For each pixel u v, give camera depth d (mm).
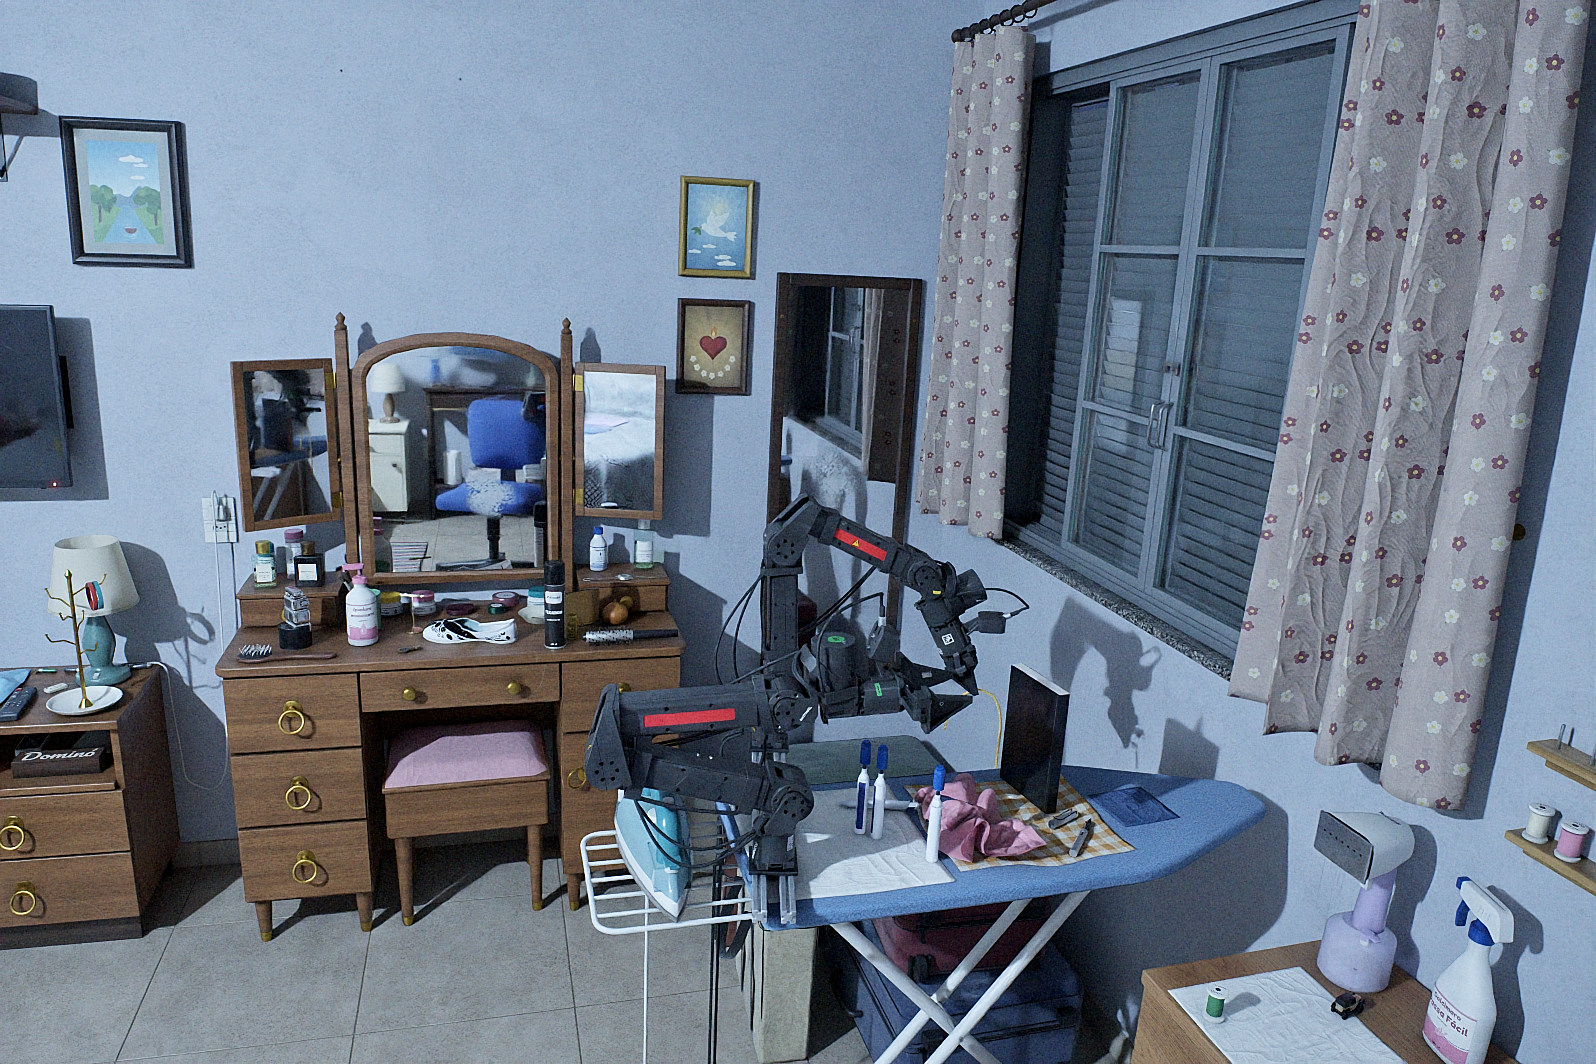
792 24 2828
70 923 2581
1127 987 2379
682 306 2919
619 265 2869
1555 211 1264
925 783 1850
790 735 3370
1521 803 1432
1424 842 1591
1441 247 1399
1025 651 2821
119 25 2422
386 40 2582
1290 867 1873
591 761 1416
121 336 2589
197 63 2485
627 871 3067
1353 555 1520
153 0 2427
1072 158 2765
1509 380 1315
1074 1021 2250
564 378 2813
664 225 2873
